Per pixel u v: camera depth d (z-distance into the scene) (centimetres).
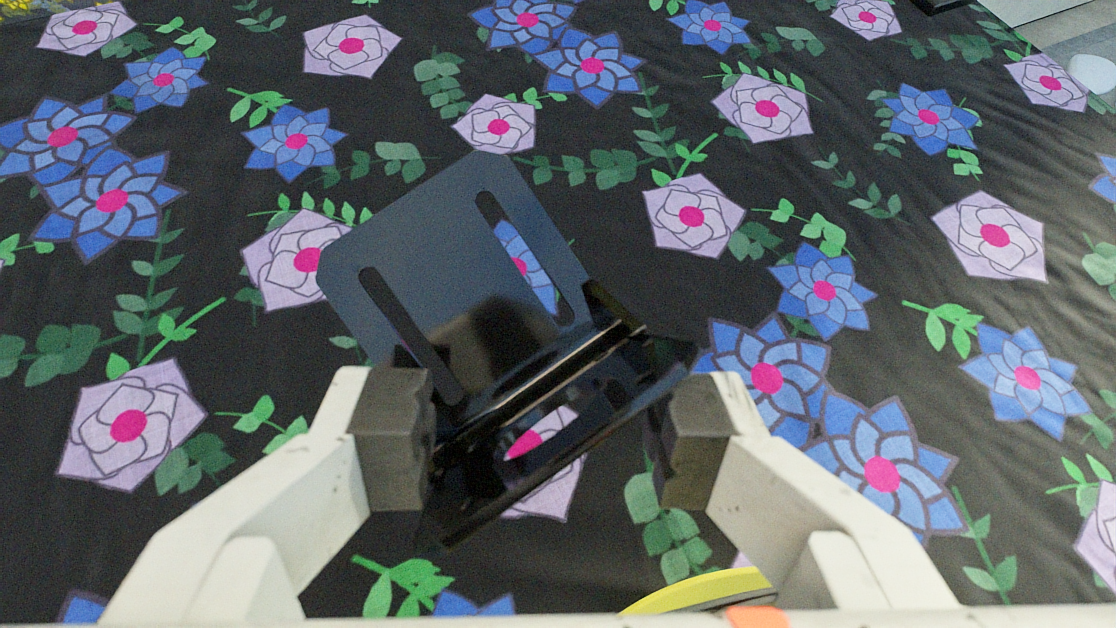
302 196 40.0
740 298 37.6
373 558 29.0
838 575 6.1
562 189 41.4
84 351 33.7
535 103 45.5
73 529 29.0
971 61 50.7
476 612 28.1
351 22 49.3
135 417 31.9
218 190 39.9
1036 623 5.1
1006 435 33.8
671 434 8.3
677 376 7.4
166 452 31.1
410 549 29.3
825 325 36.9
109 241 37.4
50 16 47.9
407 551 29.3
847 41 51.2
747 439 8.0
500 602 28.3
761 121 45.7
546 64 47.9
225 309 35.4
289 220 38.9
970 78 49.5
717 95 47.0
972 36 52.4
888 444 33.2
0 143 41.0
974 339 36.9
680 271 38.4
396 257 11.6
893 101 47.6
